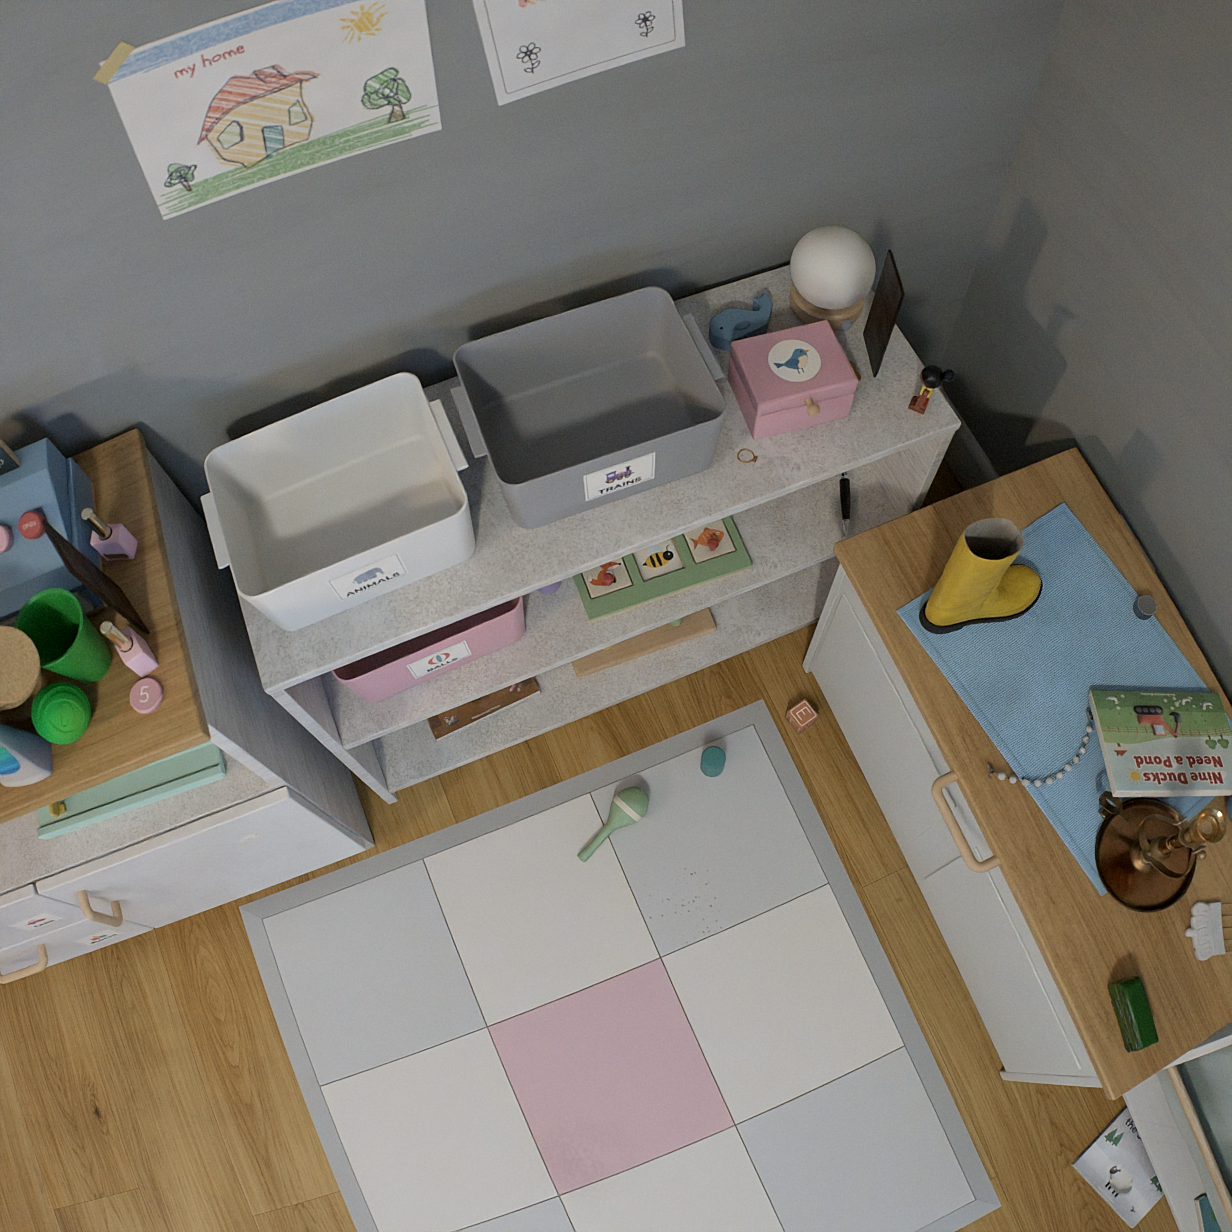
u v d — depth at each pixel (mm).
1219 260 1081
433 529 1110
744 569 1519
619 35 964
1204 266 1112
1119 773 1183
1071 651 1311
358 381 1290
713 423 1152
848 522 1539
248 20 777
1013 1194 1447
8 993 1582
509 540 1232
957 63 1170
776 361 1234
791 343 1245
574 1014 1583
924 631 1325
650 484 1238
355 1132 1503
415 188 1048
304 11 795
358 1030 1571
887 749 1521
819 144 1229
